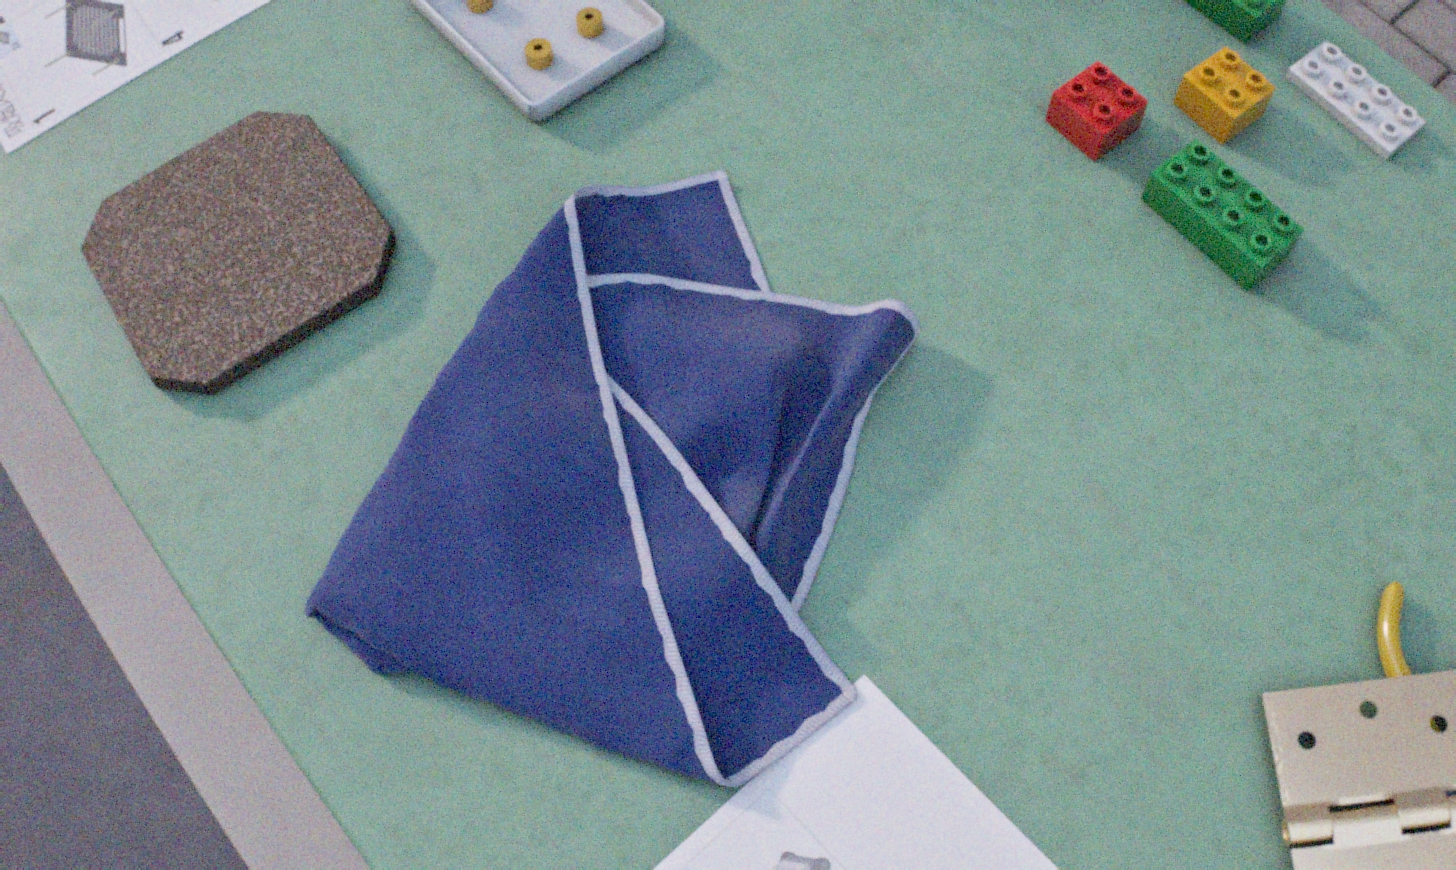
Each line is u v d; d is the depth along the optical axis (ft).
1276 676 1.560
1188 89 1.929
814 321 1.787
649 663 1.537
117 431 1.725
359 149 1.940
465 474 1.613
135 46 2.050
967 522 1.658
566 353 1.700
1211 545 1.641
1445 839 1.410
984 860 1.465
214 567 1.635
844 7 2.065
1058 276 1.827
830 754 1.523
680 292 1.781
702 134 1.945
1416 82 2.004
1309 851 1.433
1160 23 2.053
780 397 1.701
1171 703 1.548
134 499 1.678
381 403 1.741
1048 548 1.641
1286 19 2.063
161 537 1.654
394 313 1.806
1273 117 1.964
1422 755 1.461
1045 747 1.526
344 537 1.613
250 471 1.696
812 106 1.969
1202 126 1.949
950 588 1.618
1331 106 1.958
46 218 1.893
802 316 1.788
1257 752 1.518
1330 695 1.516
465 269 1.838
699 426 1.669
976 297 1.812
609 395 1.678
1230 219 1.794
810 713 1.543
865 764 1.518
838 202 1.886
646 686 1.530
